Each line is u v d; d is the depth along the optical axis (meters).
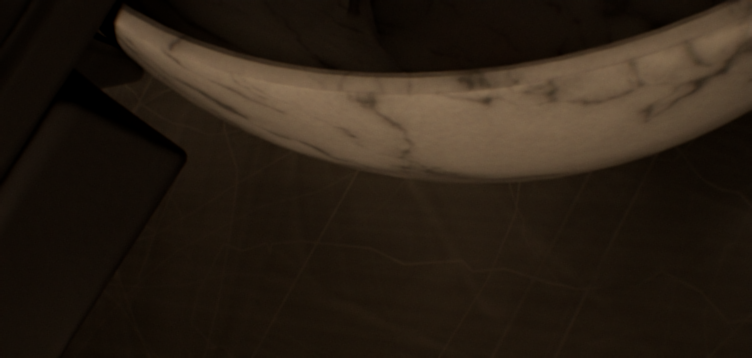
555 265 0.240
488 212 0.252
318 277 0.276
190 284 0.299
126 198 0.079
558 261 0.240
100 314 0.316
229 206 0.297
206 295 0.295
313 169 0.284
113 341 0.311
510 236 0.248
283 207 0.287
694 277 0.223
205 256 0.298
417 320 0.257
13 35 0.070
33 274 0.077
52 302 0.078
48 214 0.076
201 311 0.295
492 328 0.246
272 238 0.286
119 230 0.080
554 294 0.239
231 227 0.295
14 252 0.075
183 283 0.301
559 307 0.238
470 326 0.249
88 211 0.077
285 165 0.289
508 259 0.247
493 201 0.252
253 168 0.295
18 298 0.077
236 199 0.296
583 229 0.238
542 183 0.246
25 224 0.075
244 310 0.287
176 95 0.317
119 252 0.080
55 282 0.078
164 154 0.080
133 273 0.312
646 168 0.233
